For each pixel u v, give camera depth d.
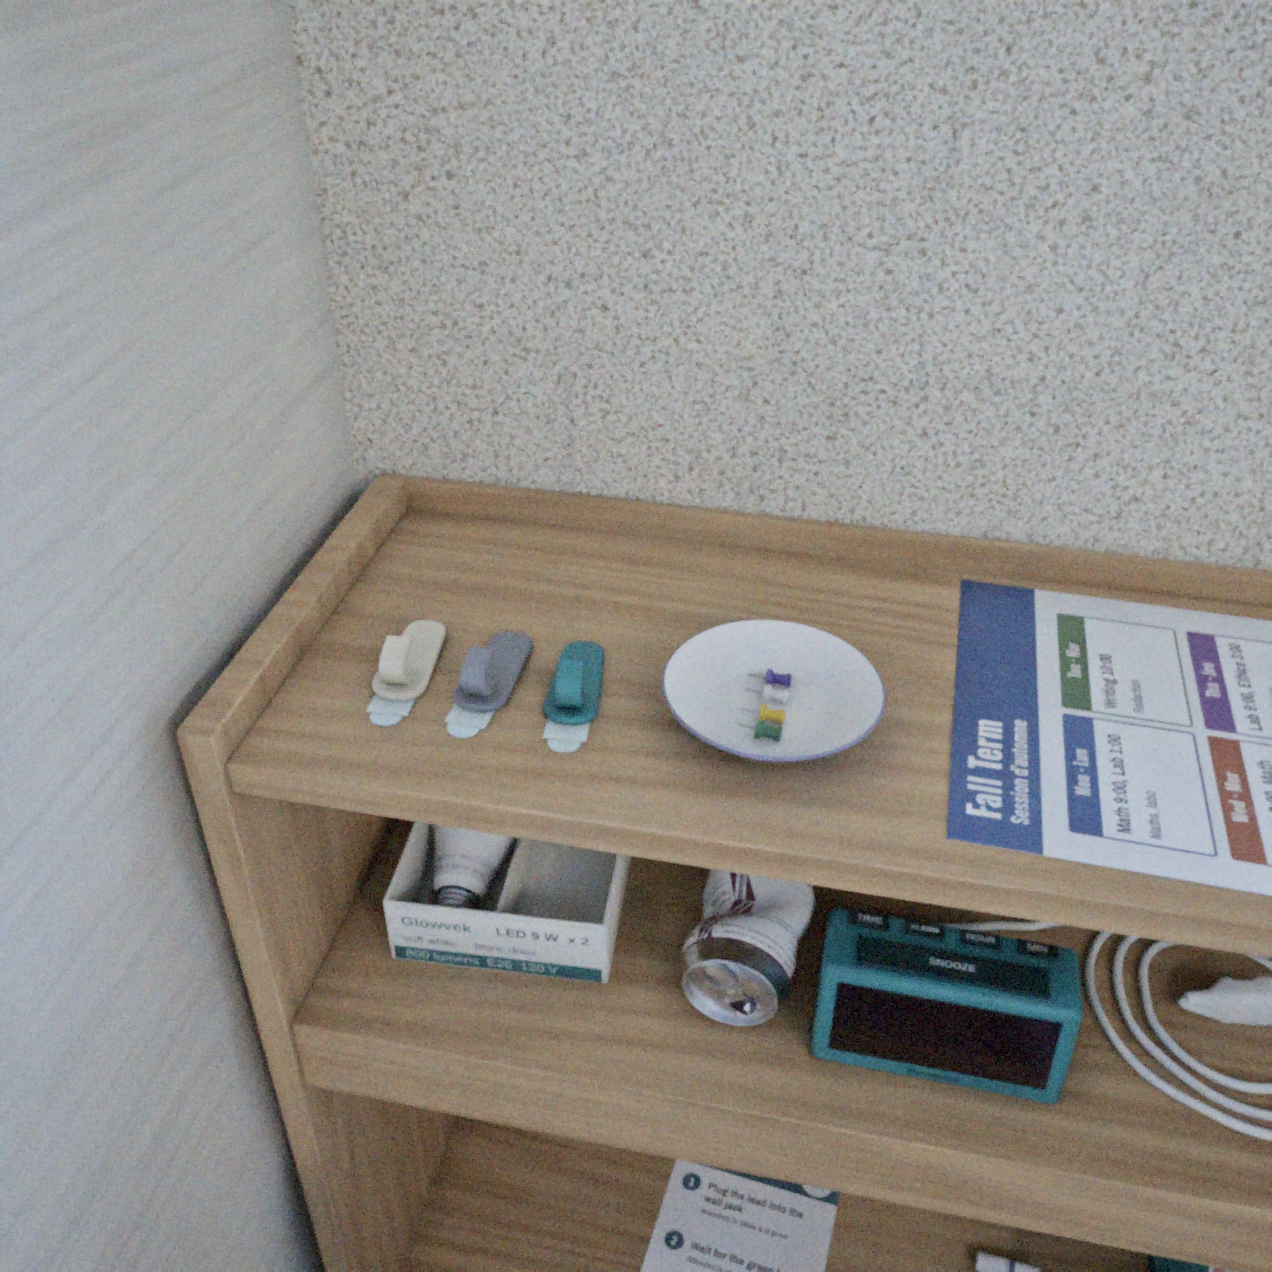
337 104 0.656
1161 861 0.536
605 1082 0.673
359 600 0.697
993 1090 0.665
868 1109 0.660
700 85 0.612
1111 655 0.658
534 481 0.766
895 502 0.723
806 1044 0.693
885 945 0.662
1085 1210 0.646
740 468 0.731
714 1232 1.011
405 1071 0.705
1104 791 0.572
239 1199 0.757
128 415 0.540
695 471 0.739
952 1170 0.650
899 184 0.620
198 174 0.570
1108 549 0.712
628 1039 0.695
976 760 0.589
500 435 0.752
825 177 0.625
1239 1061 0.686
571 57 0.618
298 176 0.665
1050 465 0.689
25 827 0.506
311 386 0.713
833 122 0.609
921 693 0.632
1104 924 0.526
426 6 0.618
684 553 0.739
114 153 0.507
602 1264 0.990
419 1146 0.991
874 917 0.680
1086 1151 0.641
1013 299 0.641
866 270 0.648
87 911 0.557
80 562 0.519
